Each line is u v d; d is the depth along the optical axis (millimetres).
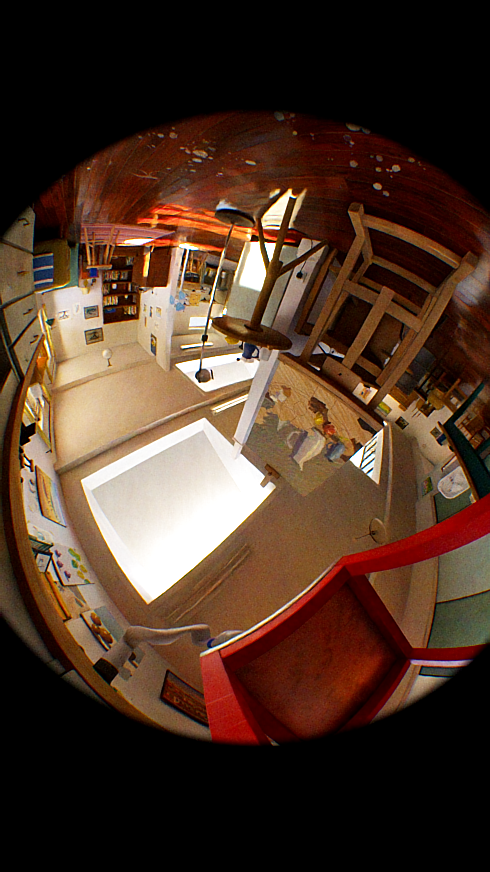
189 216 649
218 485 2933
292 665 130
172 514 2277
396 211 170
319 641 173
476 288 191
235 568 1436
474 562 750
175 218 671
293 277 960
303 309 1068
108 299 2573
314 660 138
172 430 2485
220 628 955
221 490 2929
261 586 1388
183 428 2610
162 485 2360
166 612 892
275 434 1159
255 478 2633
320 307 1298
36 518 549
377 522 1855
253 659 123
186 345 4616
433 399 2352
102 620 458
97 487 1734
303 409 943
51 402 1773
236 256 2007
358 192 174
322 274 856
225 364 5353
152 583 1481
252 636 165
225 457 2996
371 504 2641
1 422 143
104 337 3292
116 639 395
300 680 100
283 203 393
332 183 179
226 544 1632
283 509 2167
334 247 697
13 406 204
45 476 937
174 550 2053
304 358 858
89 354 3116
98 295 2423
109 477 1837
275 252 605
